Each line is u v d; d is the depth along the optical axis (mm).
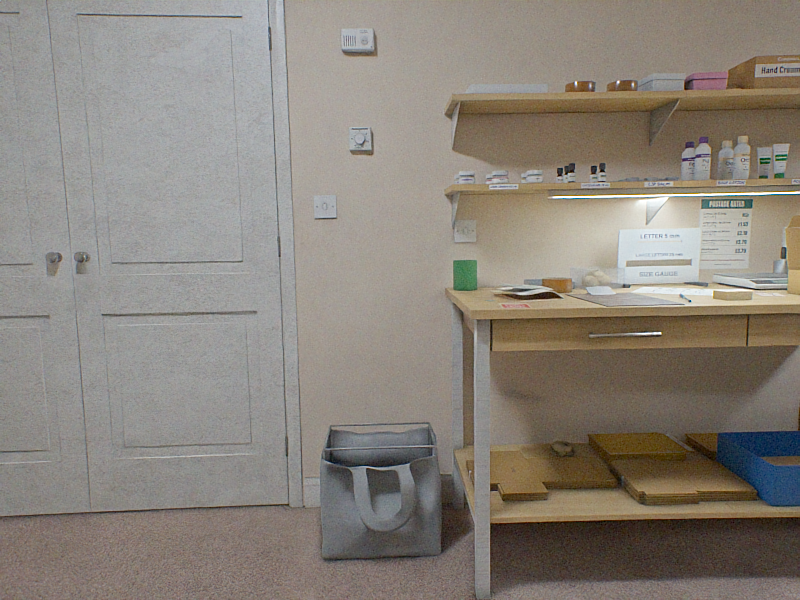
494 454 2139
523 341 1657
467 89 2038
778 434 2067
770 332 1681
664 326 1668
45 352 2261
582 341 1664
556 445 2179
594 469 1997
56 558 2019
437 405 2330
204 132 2181
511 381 2330
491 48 2177
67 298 2229
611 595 1762
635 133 2234
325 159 2201
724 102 2094
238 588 1820
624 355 2335
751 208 2283
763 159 2166
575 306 1649
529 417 2351
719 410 2377
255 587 1823
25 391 2269
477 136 2212
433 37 2164
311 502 2339
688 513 1748
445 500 2359
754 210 2286
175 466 2322
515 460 2081
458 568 1905
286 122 2166
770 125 2250
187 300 2247
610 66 2201
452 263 2265
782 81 2025
